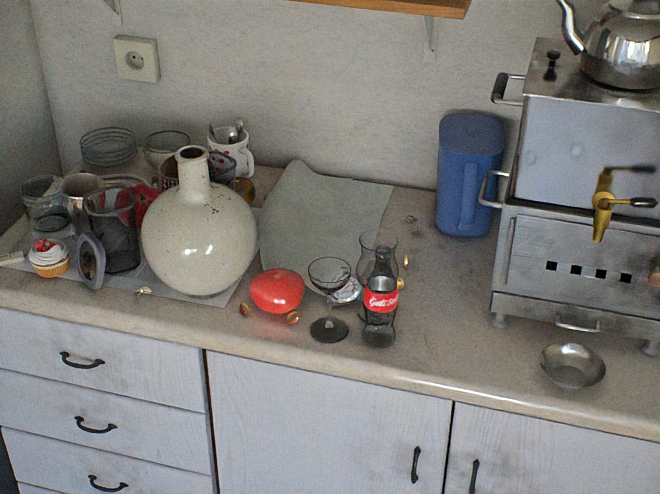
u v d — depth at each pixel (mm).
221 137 1753
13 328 1523
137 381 1510
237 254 1371
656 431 1236
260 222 1610
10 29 1715
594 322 1326
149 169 1791
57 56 1816
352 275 1406
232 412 1486
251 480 1575
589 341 1371
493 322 1399
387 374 1320
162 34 1718
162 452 1602
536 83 1192
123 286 1474
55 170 1956
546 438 1319
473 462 1386
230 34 1676
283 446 1498
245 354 1378
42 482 1767
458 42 1560
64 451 1686
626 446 1284
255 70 1705
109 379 1528
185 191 1355
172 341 1412
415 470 1404
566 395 1275
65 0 1736
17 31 1738
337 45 1628
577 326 1339
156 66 1743
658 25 1130
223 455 1557
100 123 1881
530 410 1277
